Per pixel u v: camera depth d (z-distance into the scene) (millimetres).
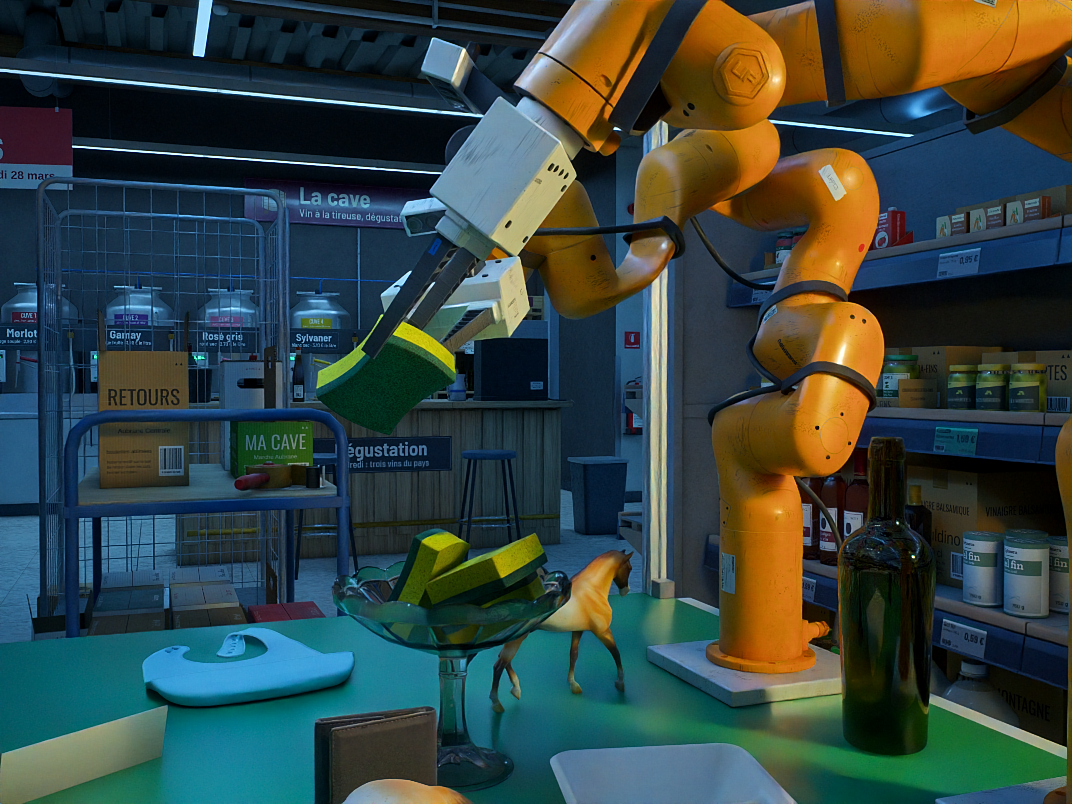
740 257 3151
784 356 1160
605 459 7203
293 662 1155
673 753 822
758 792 761
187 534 5880
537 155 680
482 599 865
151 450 2457
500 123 682
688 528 3109
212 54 8871
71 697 1111
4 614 4727
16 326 8528
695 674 1147
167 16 7887
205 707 1077
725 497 1182
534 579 872
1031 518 2352
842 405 1096
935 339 2854
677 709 1072
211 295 9518
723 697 1092
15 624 4532
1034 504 2354
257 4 6659
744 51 691
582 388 9763
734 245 3143
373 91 7757
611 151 758
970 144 2726
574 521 7367
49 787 848
